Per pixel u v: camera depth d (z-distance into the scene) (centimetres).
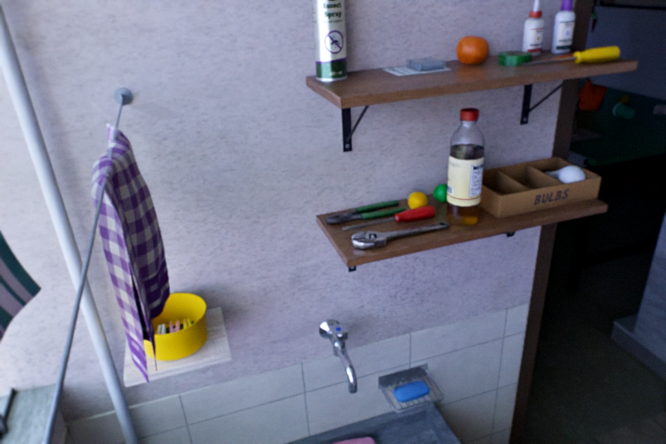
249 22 92.1
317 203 111.7
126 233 53.9
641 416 219.0
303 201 110.4
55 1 81.7
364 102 83.0
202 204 103.5
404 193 117.8
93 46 86.0
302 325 124.3
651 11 355.2
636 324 246.5
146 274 65.2
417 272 128.8
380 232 103.8
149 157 96.4
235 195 105.0
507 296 142.8
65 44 84.6
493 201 107.1
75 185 94.3
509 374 156.5
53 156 91.1
